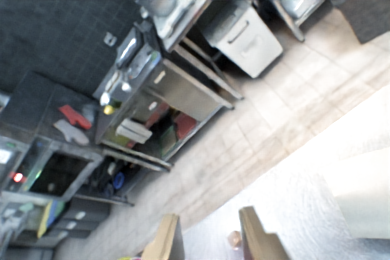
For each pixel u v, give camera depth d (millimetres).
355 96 1368
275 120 1726
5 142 1498
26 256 3998
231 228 619
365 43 1444
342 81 1463
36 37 1903
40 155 1781
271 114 1776
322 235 458
